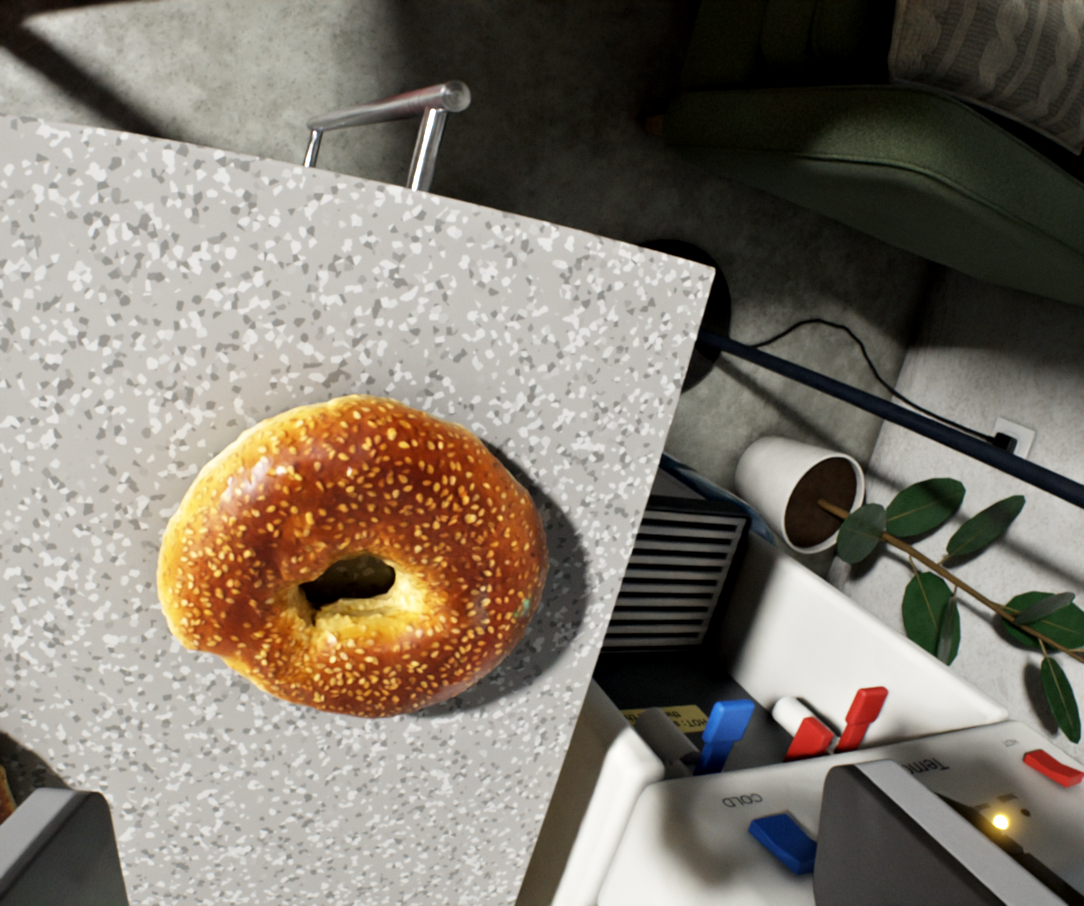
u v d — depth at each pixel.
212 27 0.893
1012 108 0.802
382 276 0.208
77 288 0.177
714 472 1.465
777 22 0.803
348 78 0.984
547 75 1.087
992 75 0.745
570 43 1.082
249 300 0.196
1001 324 1.371
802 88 0.794
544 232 0.222
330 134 1.003
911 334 1.554
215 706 0.232
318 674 0.214
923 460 1.509
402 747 0.265
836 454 1.339
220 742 0.237
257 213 0.189
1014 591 1.300
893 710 0.550
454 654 0.223
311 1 0.928
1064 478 0.681
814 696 0.620
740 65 0.902
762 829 0.310
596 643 0.283
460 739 0.274
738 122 0.868
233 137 0.954
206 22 0.887
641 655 0.707
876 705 0.483
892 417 0.868
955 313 1.465
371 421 0.199
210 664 0.226
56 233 0.171
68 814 0.072
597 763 0.367
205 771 0.238
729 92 0.905
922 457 1.512
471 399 0.231
